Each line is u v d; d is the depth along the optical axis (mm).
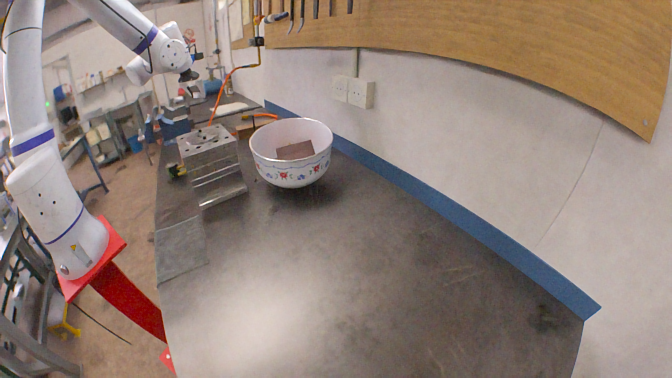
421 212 567
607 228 196
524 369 206
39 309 579
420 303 356
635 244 135
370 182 682
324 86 805
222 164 561
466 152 447
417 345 291
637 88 87
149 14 2147
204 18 2657
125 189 2010
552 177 291
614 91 127
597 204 214
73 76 1738
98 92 2192
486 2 247
